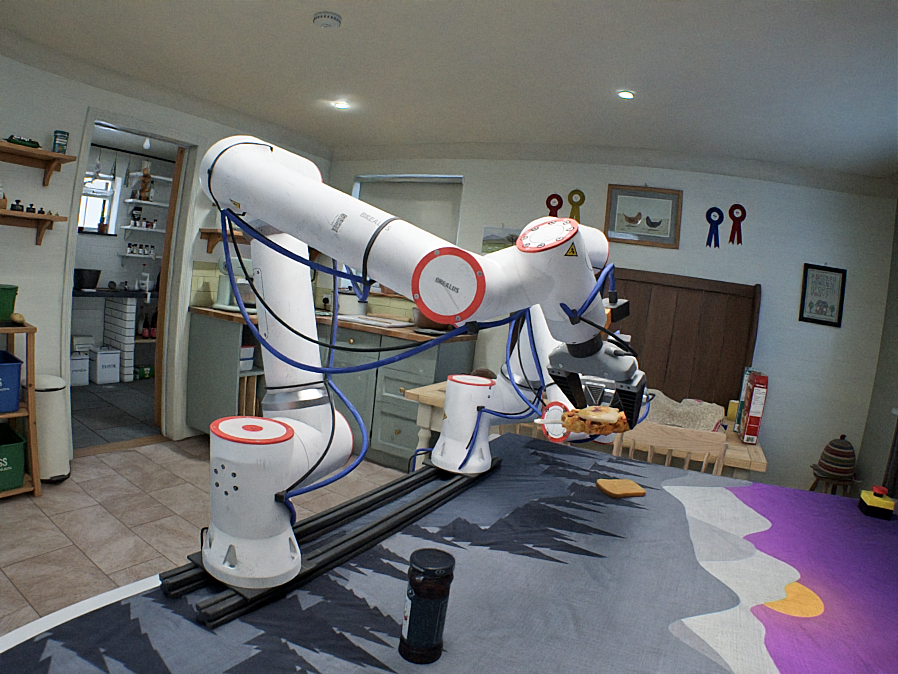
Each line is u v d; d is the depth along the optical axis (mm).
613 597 770
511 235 3641
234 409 3107
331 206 599
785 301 2816
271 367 785
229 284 3282
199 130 3112
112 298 4560
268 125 3580
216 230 3185
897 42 1292
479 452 1258
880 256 2501
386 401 3436
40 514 1899
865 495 1119
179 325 3235
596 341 687
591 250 1172
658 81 2061
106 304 4619
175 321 3227
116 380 4395
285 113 3301
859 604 706
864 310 2560
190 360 3307
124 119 2577
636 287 3205
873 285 2528
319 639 599
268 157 719
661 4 1424
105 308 4631
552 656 610
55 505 2014
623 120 2681
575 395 784
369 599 718
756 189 2875
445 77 2460
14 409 1945
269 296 781
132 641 499
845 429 2617
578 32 1769
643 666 579
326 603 688
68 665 443
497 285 590
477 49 2079
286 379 780
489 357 3739
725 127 2401
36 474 2031
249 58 2317
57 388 2209
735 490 1314
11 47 1942
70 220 2400
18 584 1443
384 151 4080
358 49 2189
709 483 1374
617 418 733
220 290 3278
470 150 3746
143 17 1774
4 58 1938
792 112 1955
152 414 3732
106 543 1848
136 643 498
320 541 876
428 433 2376
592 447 2039
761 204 2865
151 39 2006
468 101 2787
